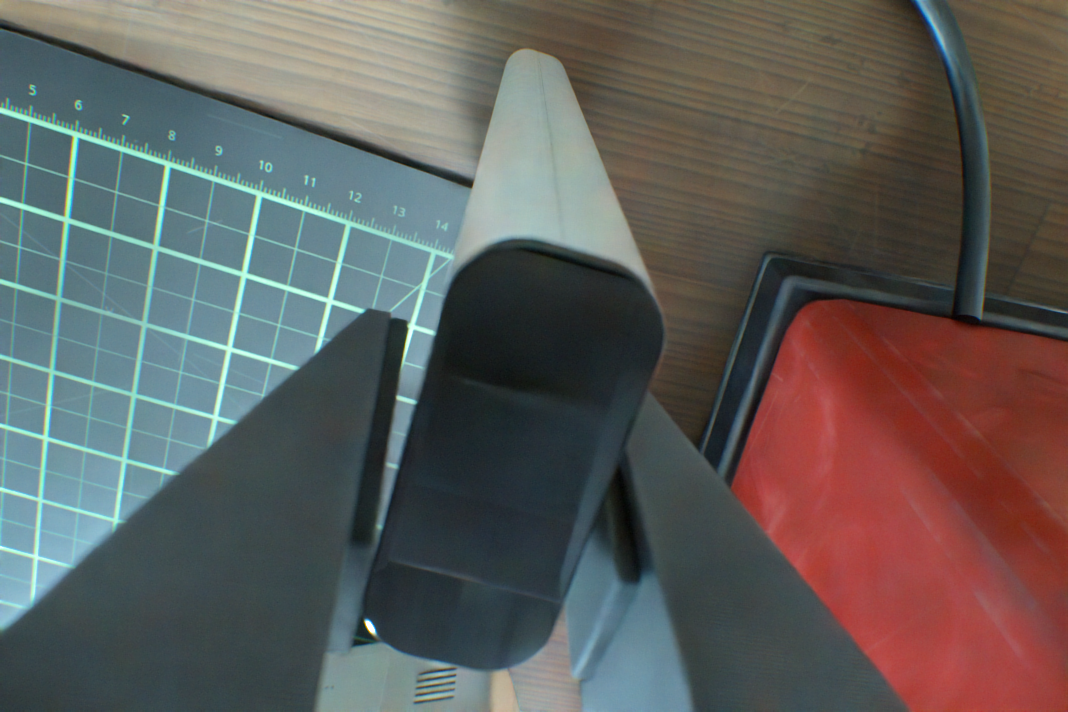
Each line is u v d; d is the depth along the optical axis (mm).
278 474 62
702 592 63
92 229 231
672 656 58
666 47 216
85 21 211
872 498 151
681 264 241
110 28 212
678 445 80
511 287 57
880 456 151
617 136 225
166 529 54
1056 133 227
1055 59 218
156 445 261
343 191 227
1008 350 190
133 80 214
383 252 235
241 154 223
